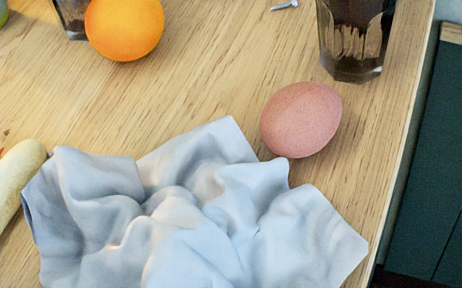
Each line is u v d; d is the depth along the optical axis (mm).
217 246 437
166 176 519
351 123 562
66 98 607
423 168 1044
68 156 477
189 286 420
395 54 608
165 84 607
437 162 1018
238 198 462
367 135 553
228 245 441
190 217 433
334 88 588
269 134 510
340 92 584
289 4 655
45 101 607
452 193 1067
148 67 622
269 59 616
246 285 467
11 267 500
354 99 578
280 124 503
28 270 498
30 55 649
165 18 663
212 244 435
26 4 702
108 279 449
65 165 472
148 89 605
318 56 613
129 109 592
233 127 517
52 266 491
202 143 520
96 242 490
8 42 665
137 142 568
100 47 590
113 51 589
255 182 492
